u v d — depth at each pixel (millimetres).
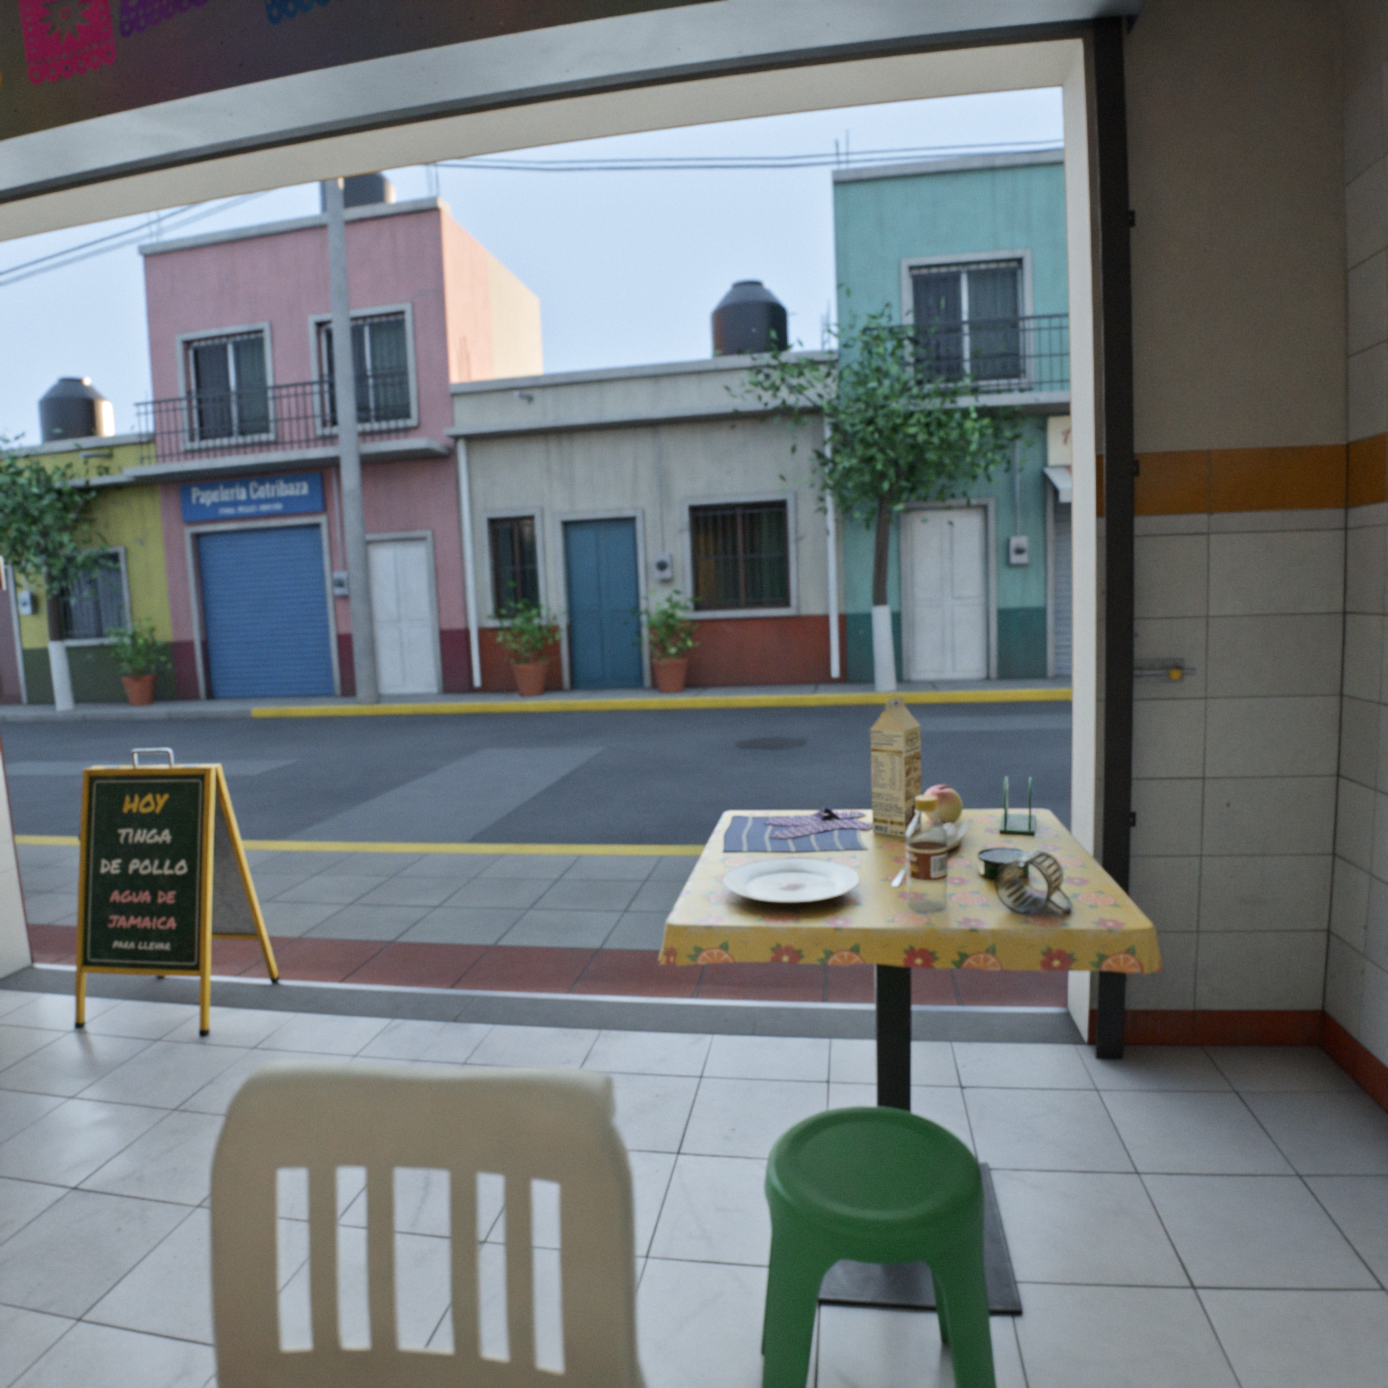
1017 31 2051
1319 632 2119
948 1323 1077
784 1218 1138
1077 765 2415
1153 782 2227
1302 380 2065
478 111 2311
